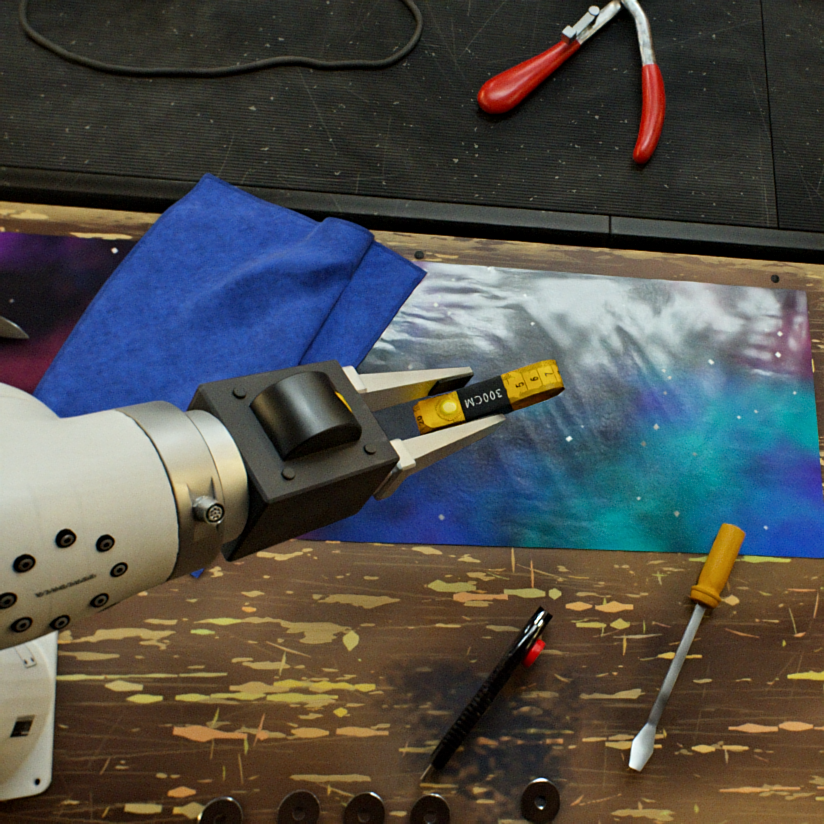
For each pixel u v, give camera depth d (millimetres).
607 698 617
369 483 398
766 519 677
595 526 659
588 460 676
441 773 586
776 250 786
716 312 737
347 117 773
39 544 270
